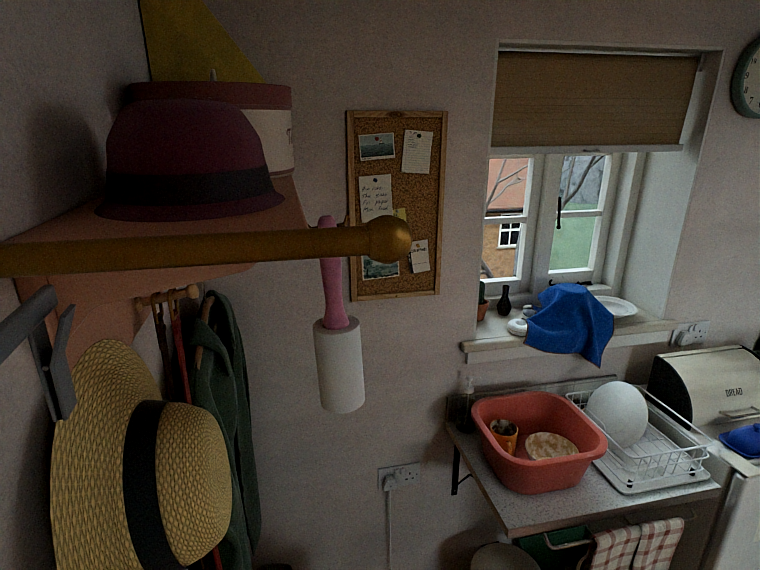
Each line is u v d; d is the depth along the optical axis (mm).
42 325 342
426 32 1136
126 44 774
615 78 1347
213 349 881
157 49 892
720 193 1492
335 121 1160
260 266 1245
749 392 1461
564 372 1606
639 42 1262
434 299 1396
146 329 763
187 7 880
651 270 1645
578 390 1627
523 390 1572
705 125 1397
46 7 499
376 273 1314
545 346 1502
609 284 1811
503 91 1289
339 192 1223
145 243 196
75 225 440
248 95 707
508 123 1328
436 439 1584
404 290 1353
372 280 1320
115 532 444
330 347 503
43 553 414
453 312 1426
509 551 1604
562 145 1391
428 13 1122
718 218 1524
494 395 1552
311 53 1097
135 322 654
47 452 433
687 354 1536
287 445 1460
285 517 1556
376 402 1478
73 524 402
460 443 1445
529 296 1727
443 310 1416
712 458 1331
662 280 1600
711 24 1290
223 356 902
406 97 1178
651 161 1608
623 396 1370
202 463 504
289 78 1105
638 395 1344
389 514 1619
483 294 1590
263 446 1441
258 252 206
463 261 1373
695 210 1493
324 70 1115
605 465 1349
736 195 1509
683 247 1534
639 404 1328
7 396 379
